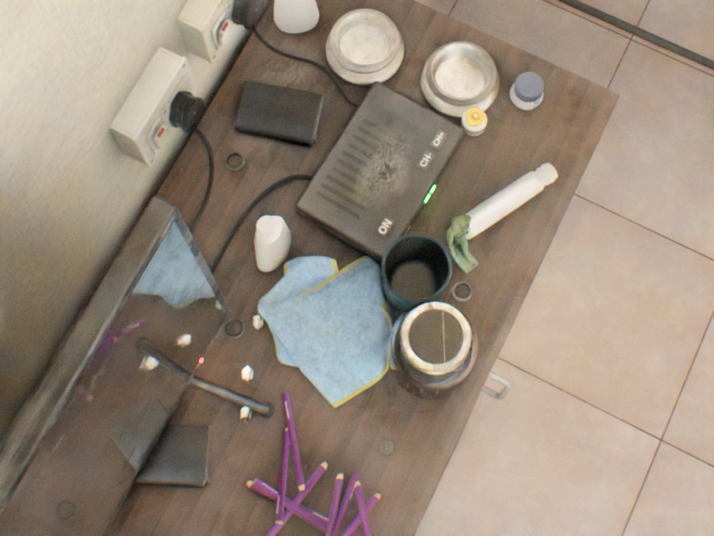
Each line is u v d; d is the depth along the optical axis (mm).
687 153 2158
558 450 1980
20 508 1008
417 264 1515
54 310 1434
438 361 1328
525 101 1581
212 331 1402
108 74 1265
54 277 1385
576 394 2011
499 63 1623
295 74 1616
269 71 1617
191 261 1170
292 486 1433
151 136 1363
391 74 1607
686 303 2064
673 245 2100
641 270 2084
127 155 1417
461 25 1642
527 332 2046
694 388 2015
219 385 1434
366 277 1496
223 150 1578
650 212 2120
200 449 1427
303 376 1478
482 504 1950
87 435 1100
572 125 1592
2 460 972
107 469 1227
